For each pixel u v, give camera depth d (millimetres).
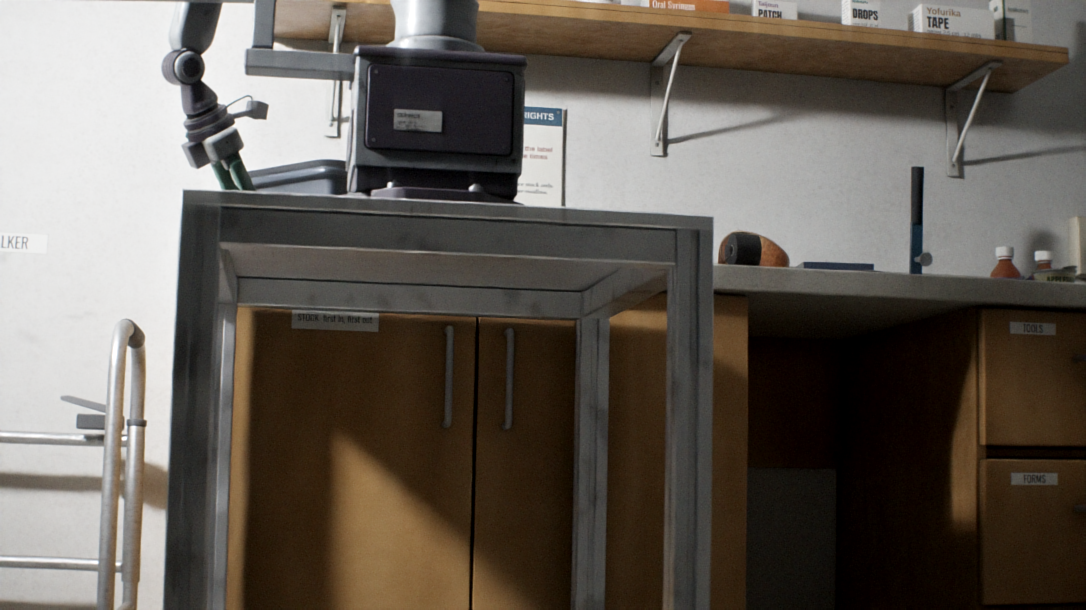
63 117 2591
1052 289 2205
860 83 2867
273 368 2009
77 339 2550
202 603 1404
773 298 2191
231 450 1953
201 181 2621
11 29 2592
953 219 2867
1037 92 2935
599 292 1917
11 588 2480
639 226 1523
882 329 2573
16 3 2599
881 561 2526
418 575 2010
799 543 2734
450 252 1487
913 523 2404
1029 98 2930
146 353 2569
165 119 2623
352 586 1993
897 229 2843
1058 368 2214
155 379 2566
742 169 2802
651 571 2067
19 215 2557
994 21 2799
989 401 2187
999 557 2161
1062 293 2207
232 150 1974
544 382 2072
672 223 1528
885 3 2898
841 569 2708
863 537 2612
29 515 2500
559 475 2060
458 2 1755
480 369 2059
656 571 2068
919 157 2870
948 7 2729
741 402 2119
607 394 2013
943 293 2172
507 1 2515
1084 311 2263
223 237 1451
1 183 2558
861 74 2823
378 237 1477
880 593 2523
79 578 2503
